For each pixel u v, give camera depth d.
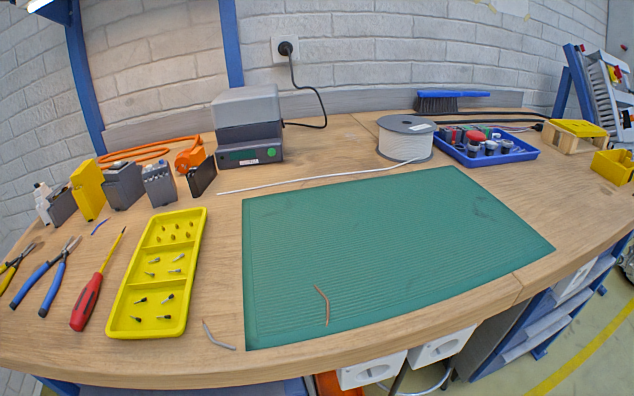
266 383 0.361
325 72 0.760
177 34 0.603
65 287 0.248
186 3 0.565
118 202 0.391
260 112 0.490
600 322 0.907
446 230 0.324
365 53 0.751
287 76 0.742
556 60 0.877
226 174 0.486
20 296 0.212
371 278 0.270
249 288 0.264
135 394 0.316
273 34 0.670
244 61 0.692
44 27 0.438
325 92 0.740
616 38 0.770
